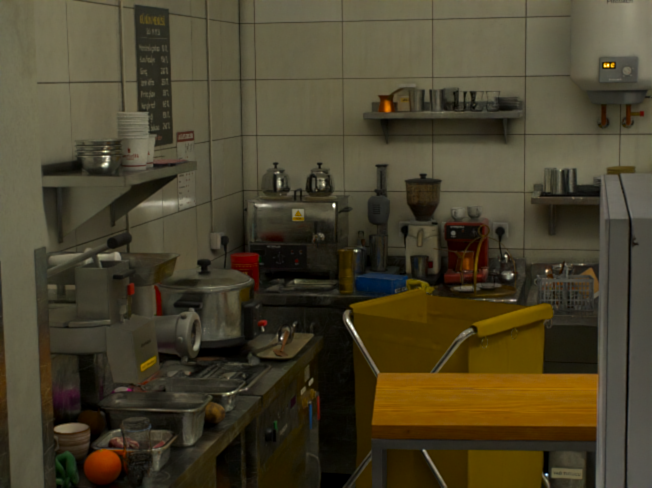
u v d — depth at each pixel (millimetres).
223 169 5368
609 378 764
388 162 5519
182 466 2823
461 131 5435
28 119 1988
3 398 1914
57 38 3686
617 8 4848
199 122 5030
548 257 5430
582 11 4937
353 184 5565
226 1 5376
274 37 5550
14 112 1940
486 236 4999
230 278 3980
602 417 768
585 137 5330
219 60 5287
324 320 5045
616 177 1047
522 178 5408
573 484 4961
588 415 2890
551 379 3234
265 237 5318
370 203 5283
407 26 5423
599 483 828
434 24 5398
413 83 5450
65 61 3744
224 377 3699
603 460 772
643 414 762
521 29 5325
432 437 2831
